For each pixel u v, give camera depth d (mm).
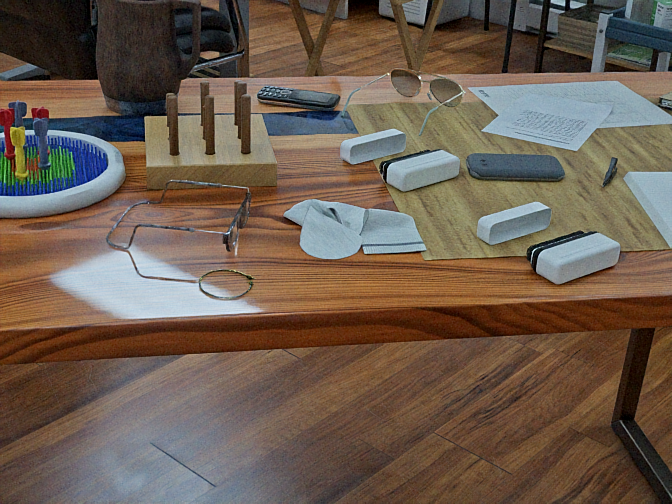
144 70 1577
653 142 1605
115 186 1366
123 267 1194
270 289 1163
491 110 1703
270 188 1402
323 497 2012
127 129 1569
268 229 1294
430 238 1287
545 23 4258
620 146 1585
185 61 1615
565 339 2552
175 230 1281
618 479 2094
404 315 1143
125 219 1302
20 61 4270
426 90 1783
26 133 1480
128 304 1122
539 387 2367
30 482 2016
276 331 1125
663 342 2558
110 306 1117
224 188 1396
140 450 2114
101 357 1104
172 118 1377
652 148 1583
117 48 1569
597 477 2097
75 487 2008
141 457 2095
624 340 2559
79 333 1087
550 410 2291
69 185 1366
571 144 1583
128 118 1610
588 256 1204
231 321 1110
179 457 2100
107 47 1577
